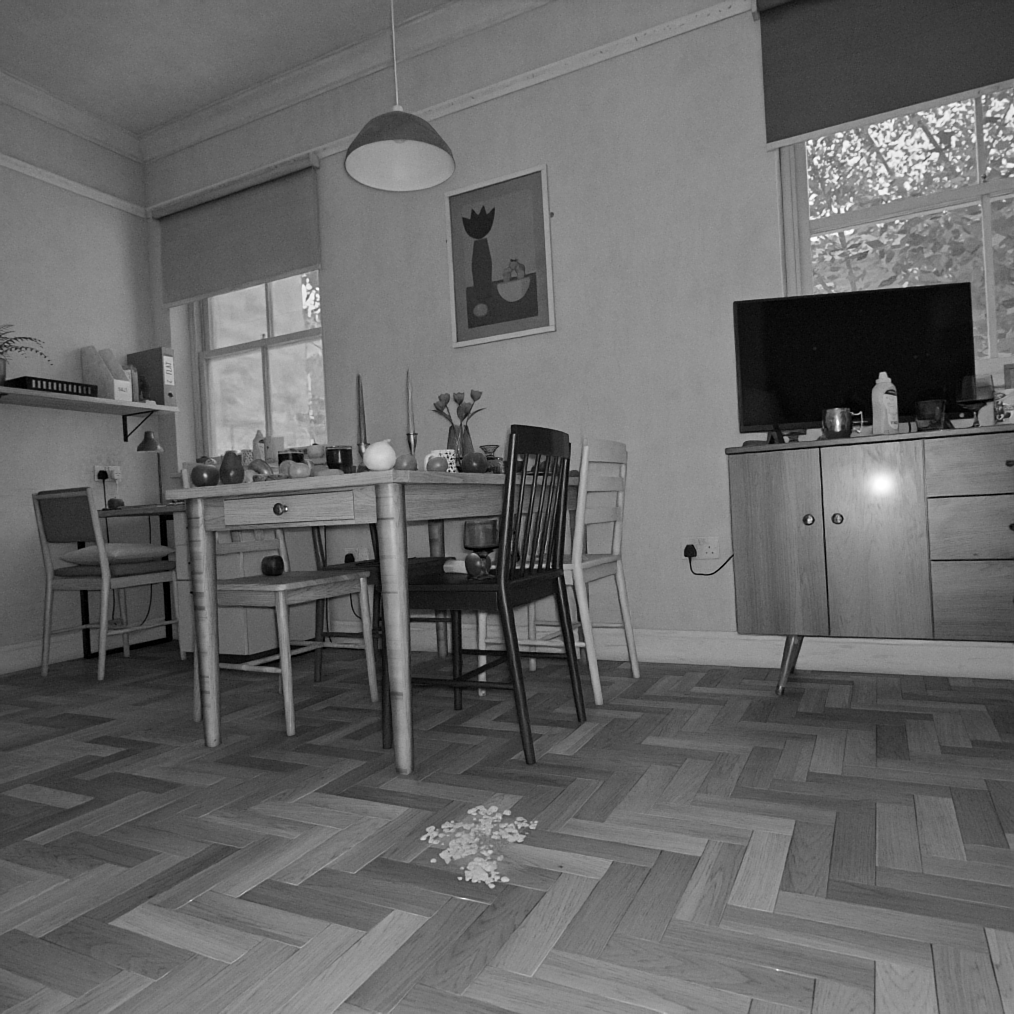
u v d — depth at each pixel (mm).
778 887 1187
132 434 4062
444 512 2018
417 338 3382
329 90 3571
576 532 2340
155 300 4191
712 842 1355
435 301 3332
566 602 2173
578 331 3020
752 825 1416
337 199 3573
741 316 2365
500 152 3162
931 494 2074
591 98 2968
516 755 1892
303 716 2380
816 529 2214
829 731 1947
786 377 2352
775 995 932
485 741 2021
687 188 2802
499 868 1300
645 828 1428
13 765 2035
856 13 2512
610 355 2960
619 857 1317
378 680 2844
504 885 1241
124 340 4046
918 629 2098
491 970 1014
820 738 1896
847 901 1136
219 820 1580
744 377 2366
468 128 3230
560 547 2170
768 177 2668
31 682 3169
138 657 3646
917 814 1425
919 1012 887
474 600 1881
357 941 1102
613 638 2973
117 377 3828
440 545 3226
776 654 2687
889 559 2127
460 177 3256
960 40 2374
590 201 2981
